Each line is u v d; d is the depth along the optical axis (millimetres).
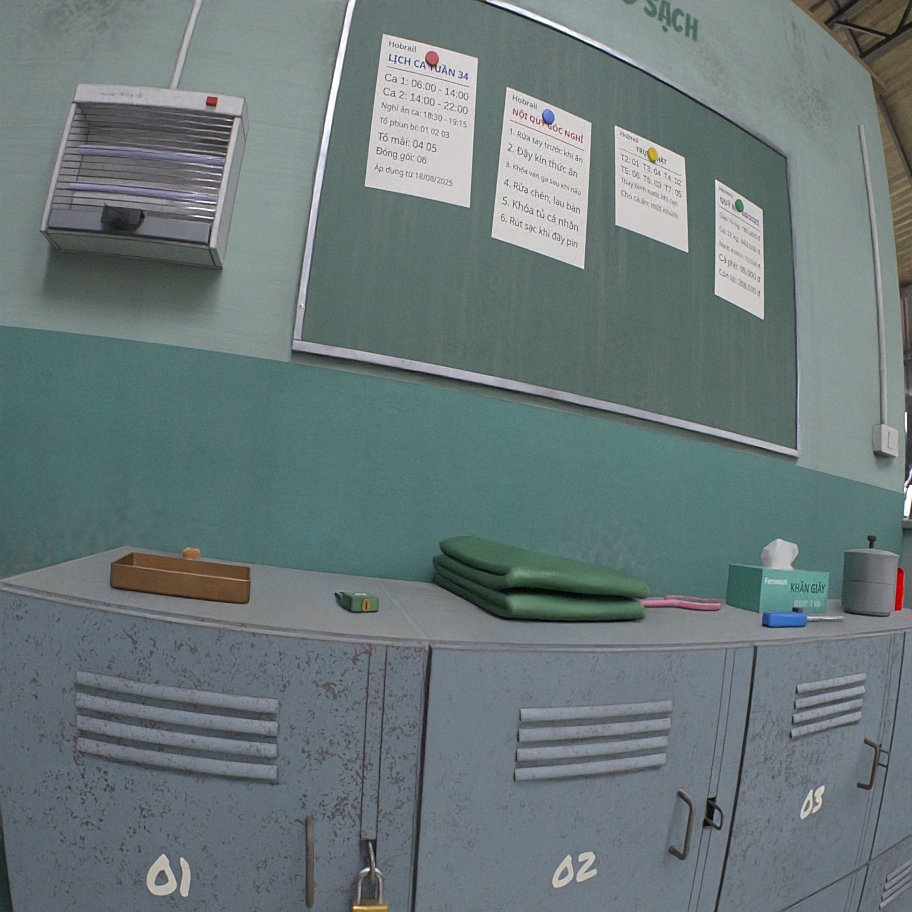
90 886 394
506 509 1016
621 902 570
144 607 445
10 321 739
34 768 384
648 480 1115
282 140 900
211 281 860
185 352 845
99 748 405
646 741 579
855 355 1379
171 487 834
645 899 581
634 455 1106
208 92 855
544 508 1039
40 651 393
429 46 979
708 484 1168
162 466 830
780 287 1259
